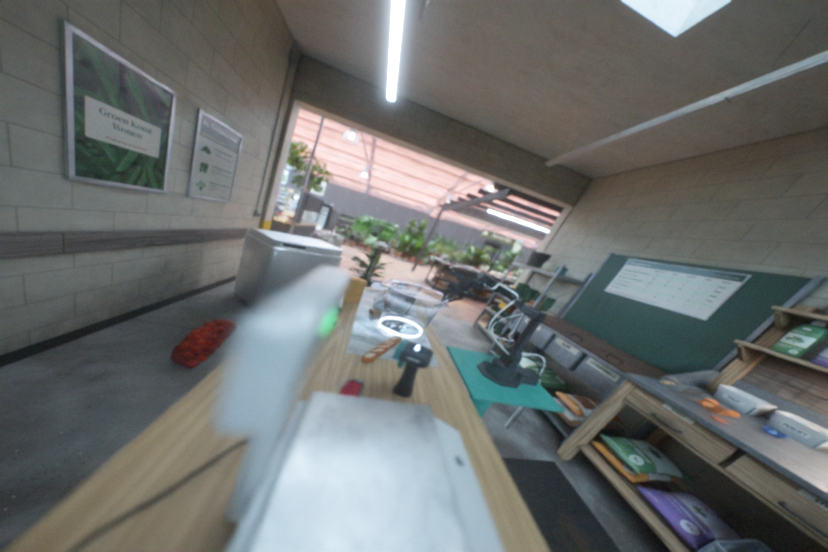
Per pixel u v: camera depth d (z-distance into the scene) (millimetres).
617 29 1395
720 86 1552
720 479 1468
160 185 1588
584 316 2670
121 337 1587
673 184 2370
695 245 2023
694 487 1547
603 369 1727
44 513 771
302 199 4803
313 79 2584
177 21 1315
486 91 2242
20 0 835
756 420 1299
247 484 272
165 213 1715
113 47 1110
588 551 1115
